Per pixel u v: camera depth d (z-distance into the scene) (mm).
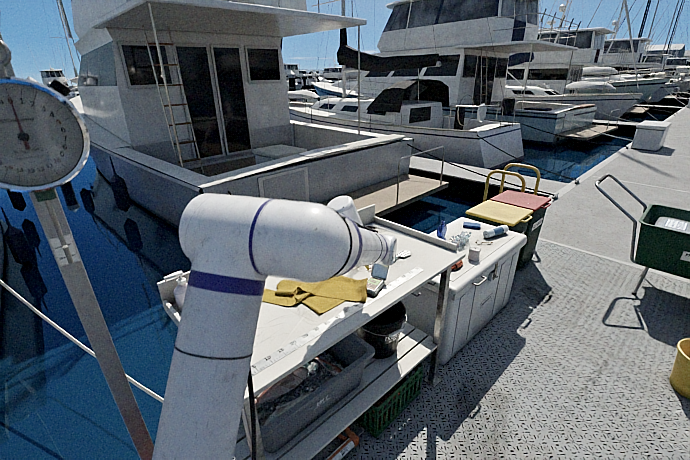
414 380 1895
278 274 558
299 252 518
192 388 529
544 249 3616
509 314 2653
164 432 531
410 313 2266
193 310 550
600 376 2083
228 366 549
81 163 654
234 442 575
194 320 546
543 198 3160
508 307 2733
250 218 549
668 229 2472
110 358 1183
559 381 2060
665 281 3010
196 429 523
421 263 1636
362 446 1726
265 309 1334
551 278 3103
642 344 2317
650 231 2572
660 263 2607
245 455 1393
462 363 2213
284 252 525
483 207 2974
